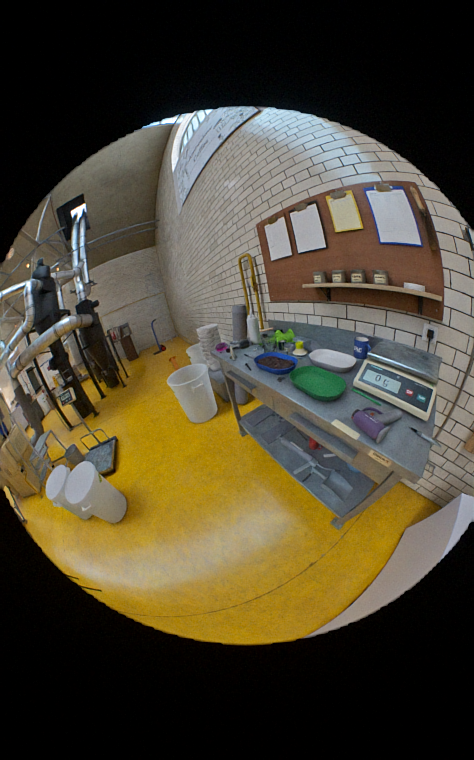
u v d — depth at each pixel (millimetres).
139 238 4300
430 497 395
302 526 722
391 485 290
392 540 346
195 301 3057
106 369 3102
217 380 2022
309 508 825
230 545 676
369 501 382
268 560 551
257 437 1276
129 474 1228
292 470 954
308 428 547
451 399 347
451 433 339
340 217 474
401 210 194
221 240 1437
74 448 1318
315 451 1038
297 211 628
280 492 991
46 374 3818
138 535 669
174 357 4155
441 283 244
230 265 1537
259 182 652
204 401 1738
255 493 1021
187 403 1671
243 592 342
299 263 872
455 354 295
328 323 936
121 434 1806
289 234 796
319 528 674
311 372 657
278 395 613
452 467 284
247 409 1915
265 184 638
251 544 672
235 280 1593
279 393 601
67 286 3465
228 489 1081
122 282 5134
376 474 346
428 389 294
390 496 643
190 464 1336
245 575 465
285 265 971
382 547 346
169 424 1892
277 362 793
